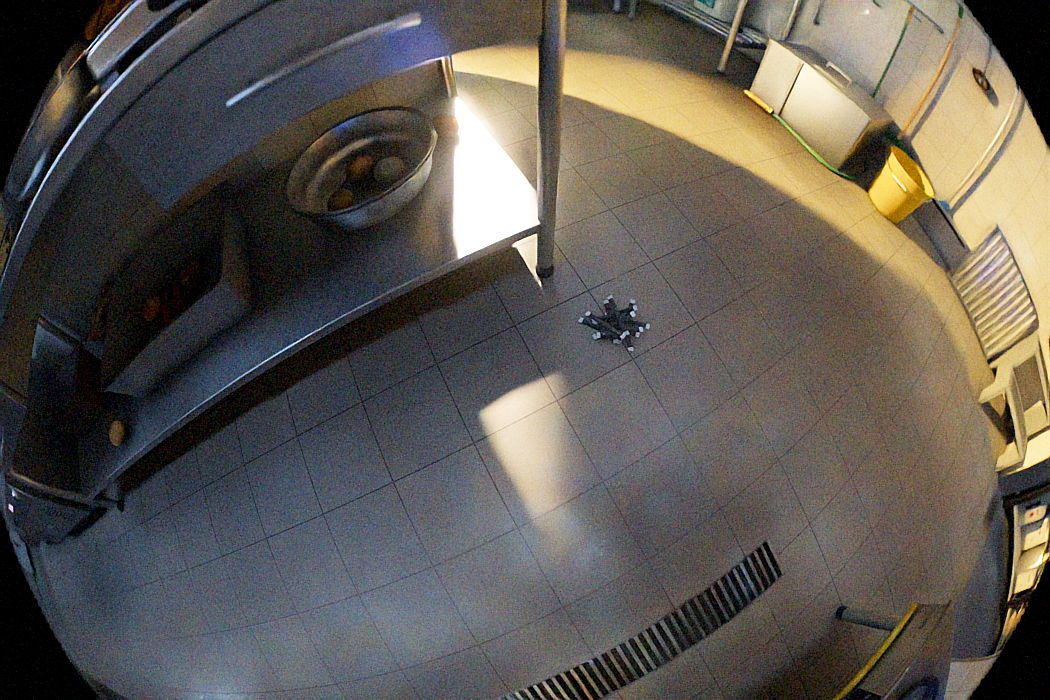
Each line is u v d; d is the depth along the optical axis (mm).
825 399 803
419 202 770
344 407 809
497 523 723
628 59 1393
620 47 1450
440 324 883
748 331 874
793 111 1187
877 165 1205
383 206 659
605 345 861
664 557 689
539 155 581
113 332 539
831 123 1038
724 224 1001
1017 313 575
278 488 733
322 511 720
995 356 793
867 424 771
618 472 759
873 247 1008
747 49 1524
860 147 1027
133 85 117
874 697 226
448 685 581
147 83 130
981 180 590
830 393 809
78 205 389
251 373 637
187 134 224
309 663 571
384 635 621
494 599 663
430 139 675
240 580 635
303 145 862
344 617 630
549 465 766
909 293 939
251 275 716
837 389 812
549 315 889
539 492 746
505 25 324
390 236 737
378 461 766
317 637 603
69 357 481
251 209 800
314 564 673
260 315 676
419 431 792
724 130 1191
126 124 151
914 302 925
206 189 749
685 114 1217
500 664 605
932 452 717
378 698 553
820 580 631
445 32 304
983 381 792
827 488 718
